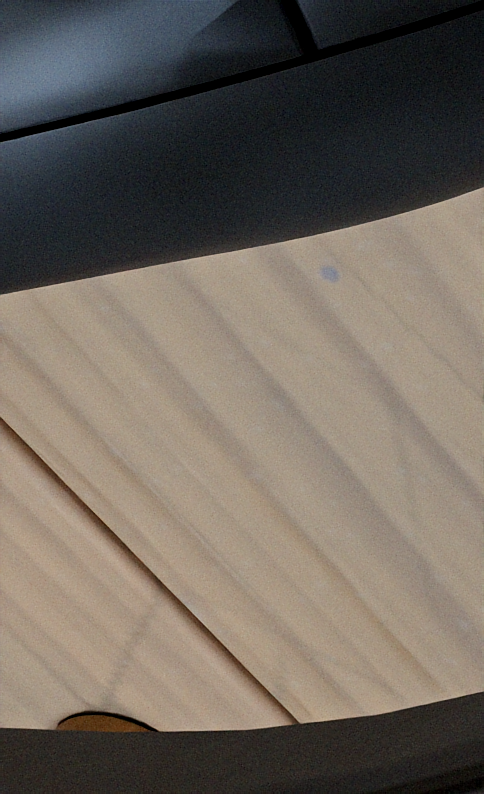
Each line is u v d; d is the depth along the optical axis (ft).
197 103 0.549
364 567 0.927
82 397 0.904
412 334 0.827
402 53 0.543
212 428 0.894
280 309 0.837
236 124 0.554
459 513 0.887
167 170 0.563
